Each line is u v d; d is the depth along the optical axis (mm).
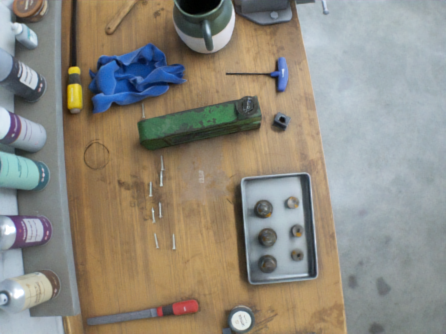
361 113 1921
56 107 826
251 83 1040
